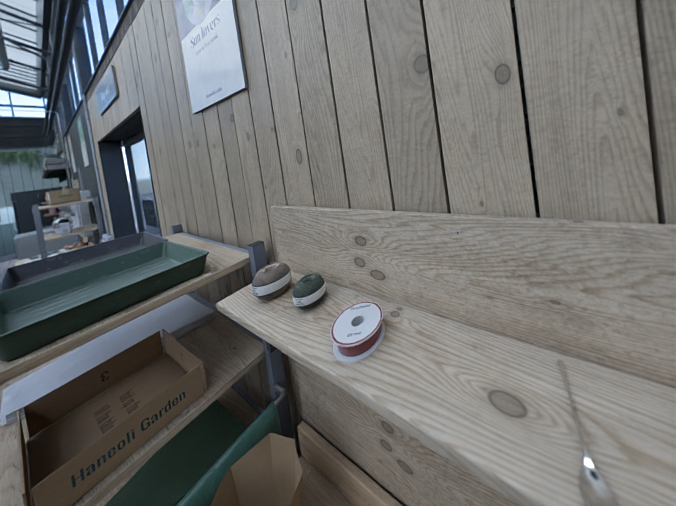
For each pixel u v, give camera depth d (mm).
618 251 276
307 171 605
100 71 1910
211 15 776
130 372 689
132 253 735
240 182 809
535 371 298
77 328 449
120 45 1495
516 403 266
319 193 586
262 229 757
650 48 259
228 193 865
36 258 3048
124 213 2435
